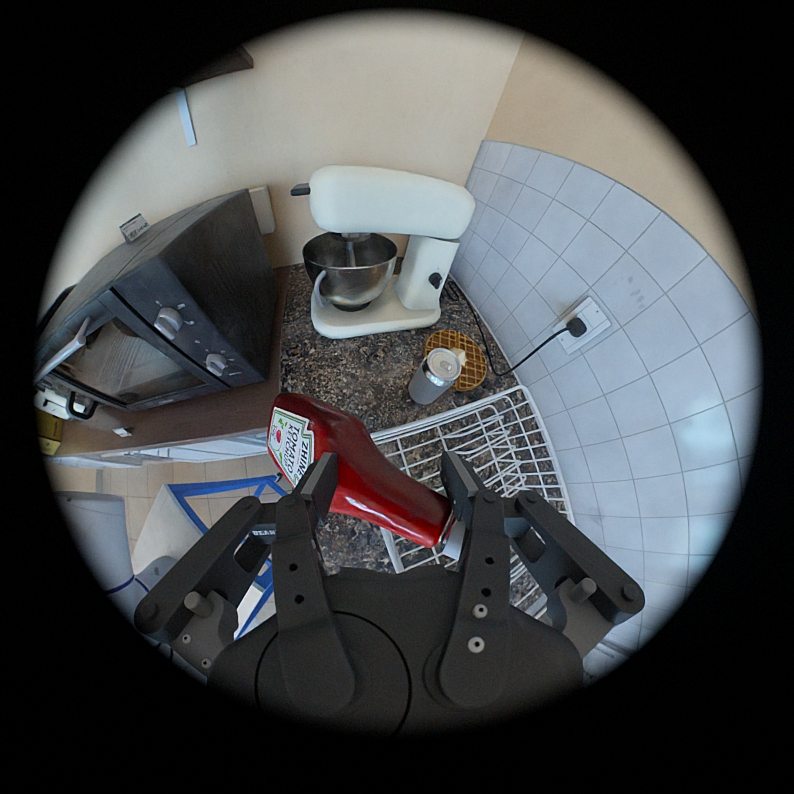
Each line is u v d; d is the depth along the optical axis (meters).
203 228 0.108
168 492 0.194
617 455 0.192
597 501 0.216
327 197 0.170
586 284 0.220
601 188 0.109
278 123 0.135
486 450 0.319
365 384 0.364
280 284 0.459
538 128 0.124
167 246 0.067
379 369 0.386
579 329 0.236
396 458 0.308
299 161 0.242
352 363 0.380
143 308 0.079
